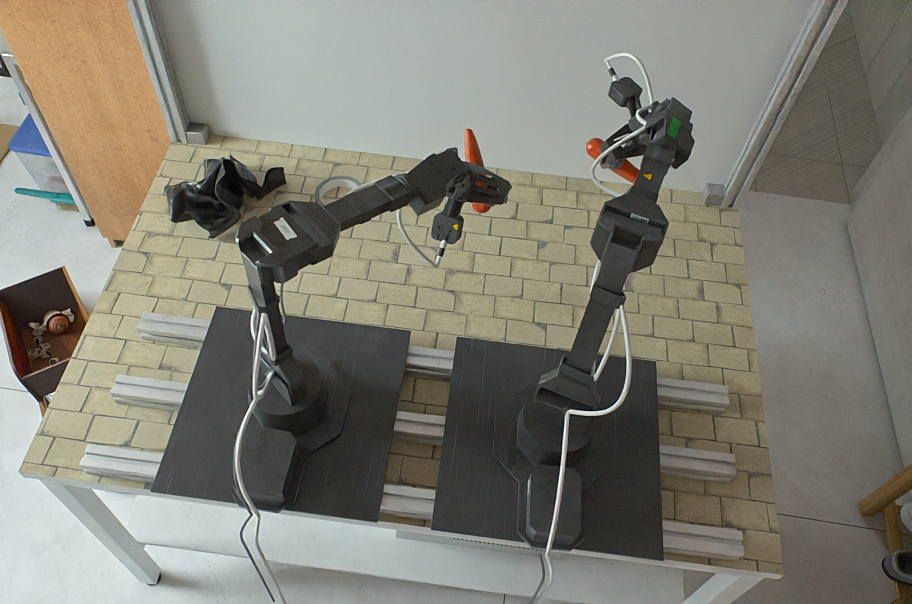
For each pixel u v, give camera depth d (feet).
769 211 9.199
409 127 5.770
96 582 6.458
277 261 3.366
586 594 5.834
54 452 4.524
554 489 4.181
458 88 5.423
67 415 4.661
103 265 8.330
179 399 4.609
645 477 4.431
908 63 9.581
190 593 6.441
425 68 5.319
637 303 5.321
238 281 5.283
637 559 4.375
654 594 5.856
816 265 8.754
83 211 8.408
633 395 4.734
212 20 5.212
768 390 7.796
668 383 4.816
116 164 7.245
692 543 4.243
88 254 8.405
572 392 4.092
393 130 5.813
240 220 5.593
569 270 5.460
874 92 10.374
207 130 6.012
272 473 4.164
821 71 10.749
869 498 6.967
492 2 4.850
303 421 4.384
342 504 4.264
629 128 4.742
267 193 5.738
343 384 4.659
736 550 4.231
